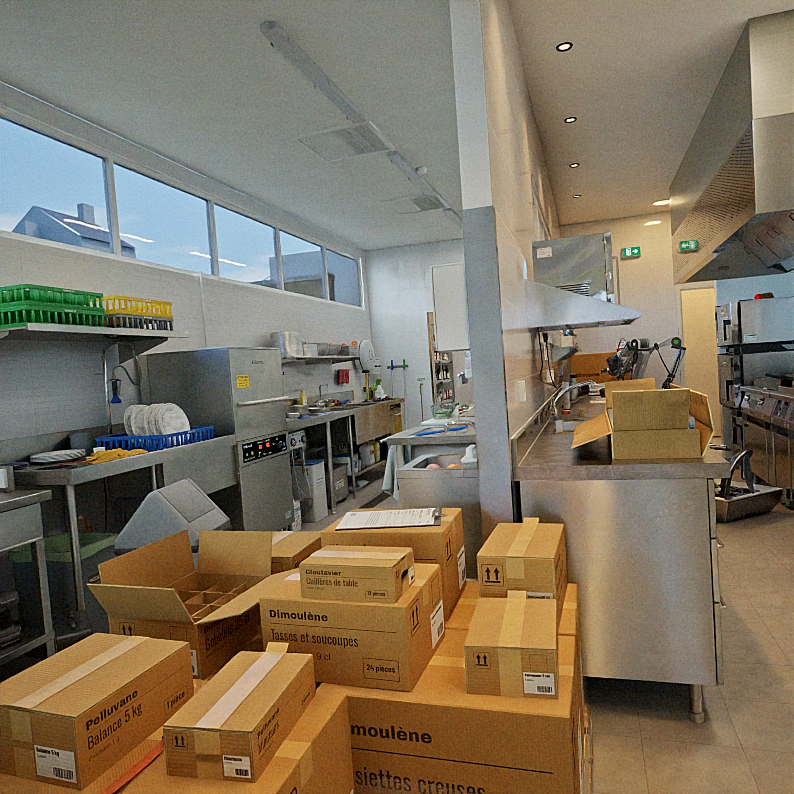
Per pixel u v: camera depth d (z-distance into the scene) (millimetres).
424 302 8788
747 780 1834
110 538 3166
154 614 1551
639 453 2208
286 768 1096
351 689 1446
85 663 1274
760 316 5704
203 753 1081
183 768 1092
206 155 4772
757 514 4644
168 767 1099
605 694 2353
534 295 3032
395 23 3138
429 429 3895
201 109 3965
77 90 3601
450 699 1372
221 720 1097
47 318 3021
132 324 3573
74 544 2877
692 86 4141
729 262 6548
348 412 6127
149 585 1770
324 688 1460
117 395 3901
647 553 2115
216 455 3920
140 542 2537
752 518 4596
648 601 2124
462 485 2255
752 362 5748
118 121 4056
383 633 1424
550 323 3018
